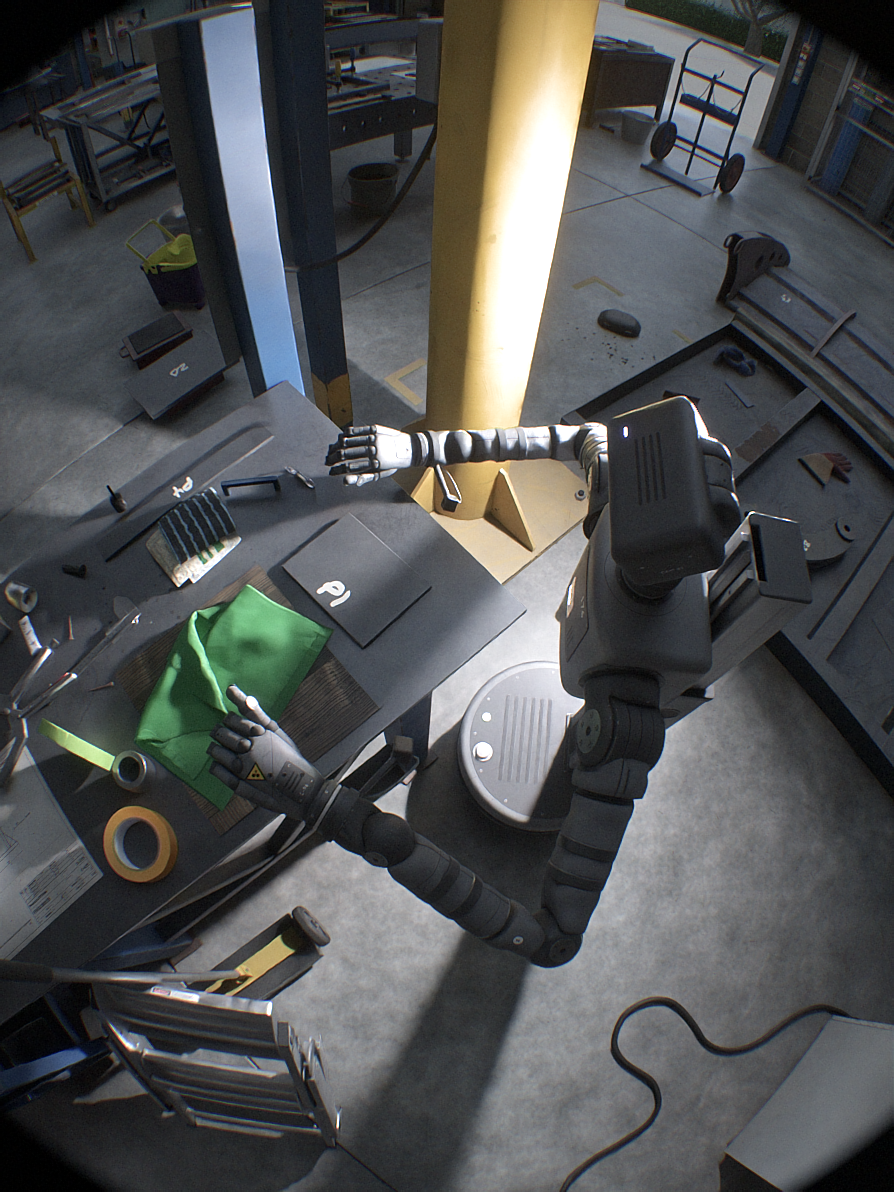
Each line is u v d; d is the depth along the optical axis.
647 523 0.522
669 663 0.679
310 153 1.113
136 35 0.501
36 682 0.875
